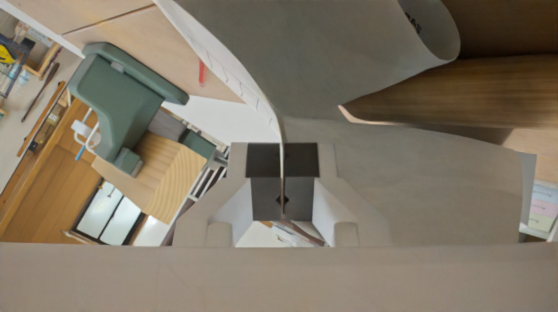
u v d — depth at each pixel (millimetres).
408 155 210
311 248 117
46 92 4200
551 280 107
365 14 176
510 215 167
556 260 111
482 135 284
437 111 218
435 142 224
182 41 442
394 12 161
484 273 109
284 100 274
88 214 6403
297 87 255
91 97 661
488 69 186
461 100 200
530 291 106
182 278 110
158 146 670
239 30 254
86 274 110
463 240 154
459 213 169
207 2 235
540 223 1980
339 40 204
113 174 748
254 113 1077
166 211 616
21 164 5894
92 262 113
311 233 156
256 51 263
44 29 1102
